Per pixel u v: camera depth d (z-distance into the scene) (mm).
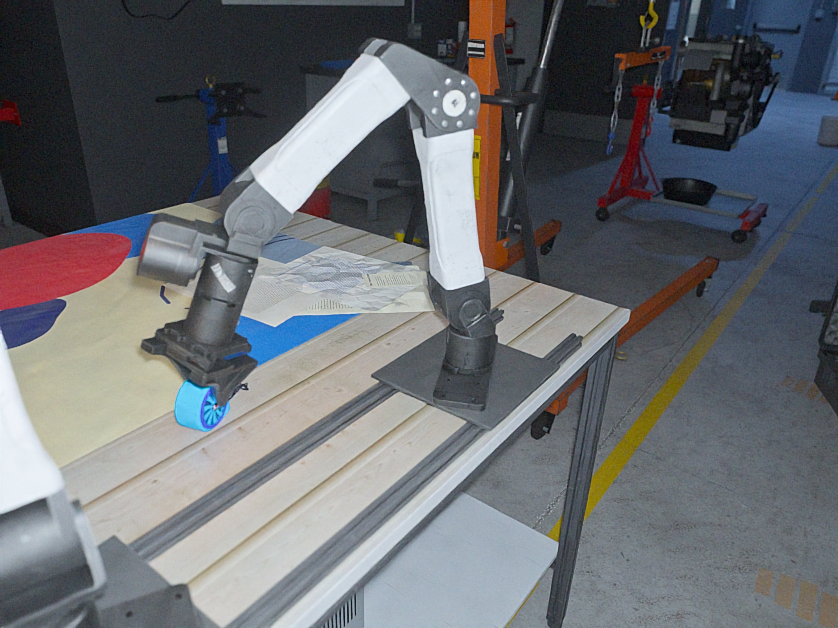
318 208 4057
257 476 716
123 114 3259
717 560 1716
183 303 1138
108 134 3227
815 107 9400
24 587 448
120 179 3344
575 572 1666
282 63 3960
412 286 1228
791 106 9420
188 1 3308
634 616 1552
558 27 6454
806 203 4831
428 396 854
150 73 3310
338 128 687
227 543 652
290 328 1066
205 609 582
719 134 3908
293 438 775
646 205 4662
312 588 603
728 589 1632
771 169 5793
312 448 783
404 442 807
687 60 3761
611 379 2516
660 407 2352
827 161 6159
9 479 438
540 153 6104
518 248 3285
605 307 1177
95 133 3174
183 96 3427
